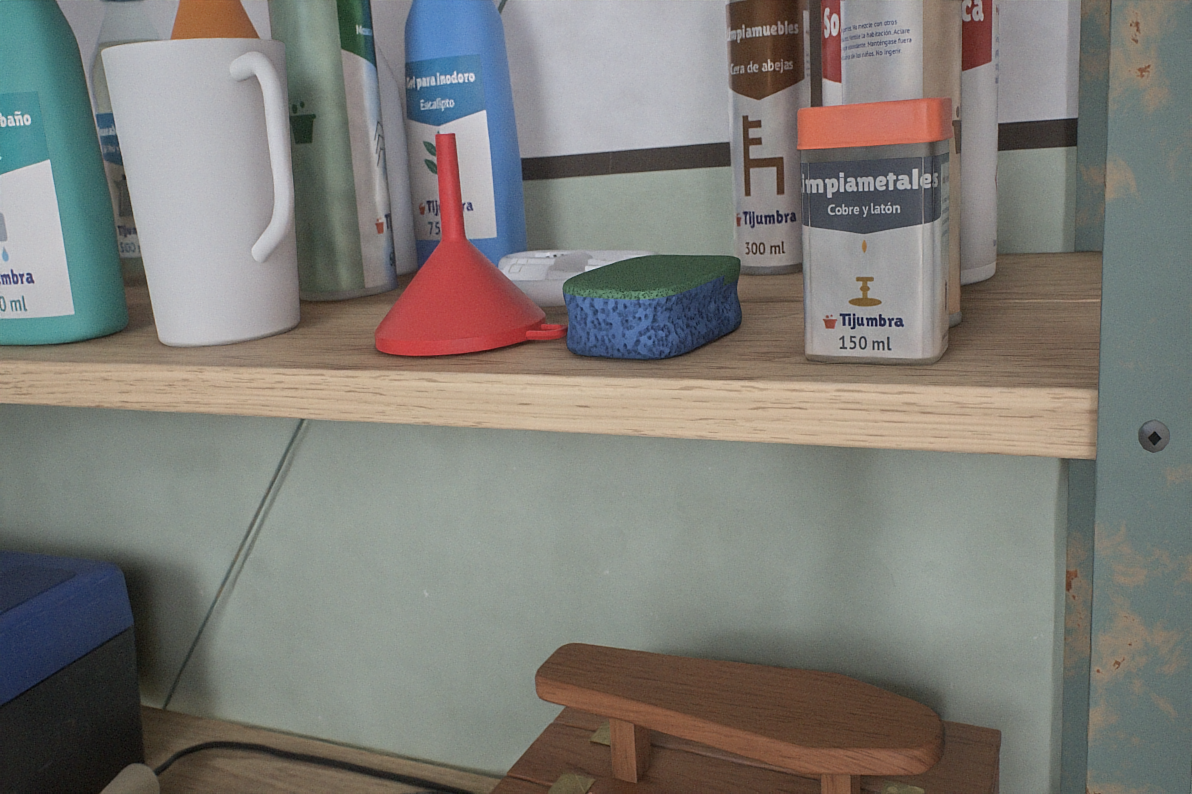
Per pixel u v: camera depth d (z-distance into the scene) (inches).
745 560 32.65
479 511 36.28
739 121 26.34
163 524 42.81
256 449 39.92
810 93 26.52
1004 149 27.34
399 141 31.81
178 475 41.90
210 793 37.82
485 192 29.68
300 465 39.18
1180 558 14.10
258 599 41.45
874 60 18.00
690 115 30.54
